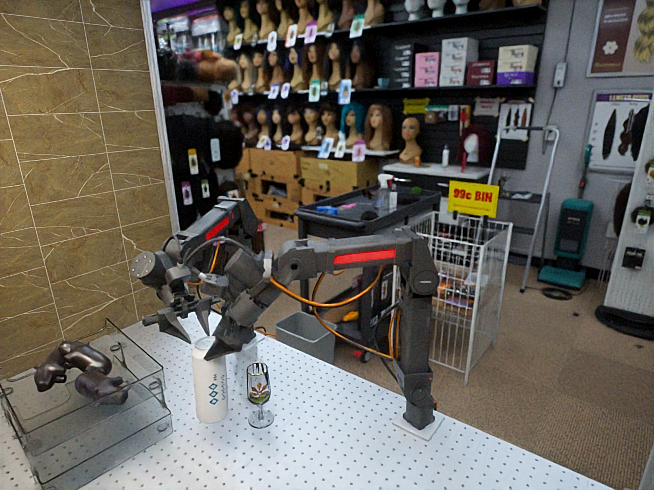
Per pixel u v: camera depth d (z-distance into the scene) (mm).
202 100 3161
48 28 1057
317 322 2346
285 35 4581
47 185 1125
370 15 3896
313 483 816
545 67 3330
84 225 1222
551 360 2451
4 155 1036
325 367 1170
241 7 4798
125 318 1384
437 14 3546
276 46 4714
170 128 3062
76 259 1223
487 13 3234
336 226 2302
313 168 4531
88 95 1162
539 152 3524
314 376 1133
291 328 2401
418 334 855
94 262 1266
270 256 780
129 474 841
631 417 2006
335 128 4576
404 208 2360
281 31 4567
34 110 1068
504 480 816
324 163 4419
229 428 957
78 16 1104
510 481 813
